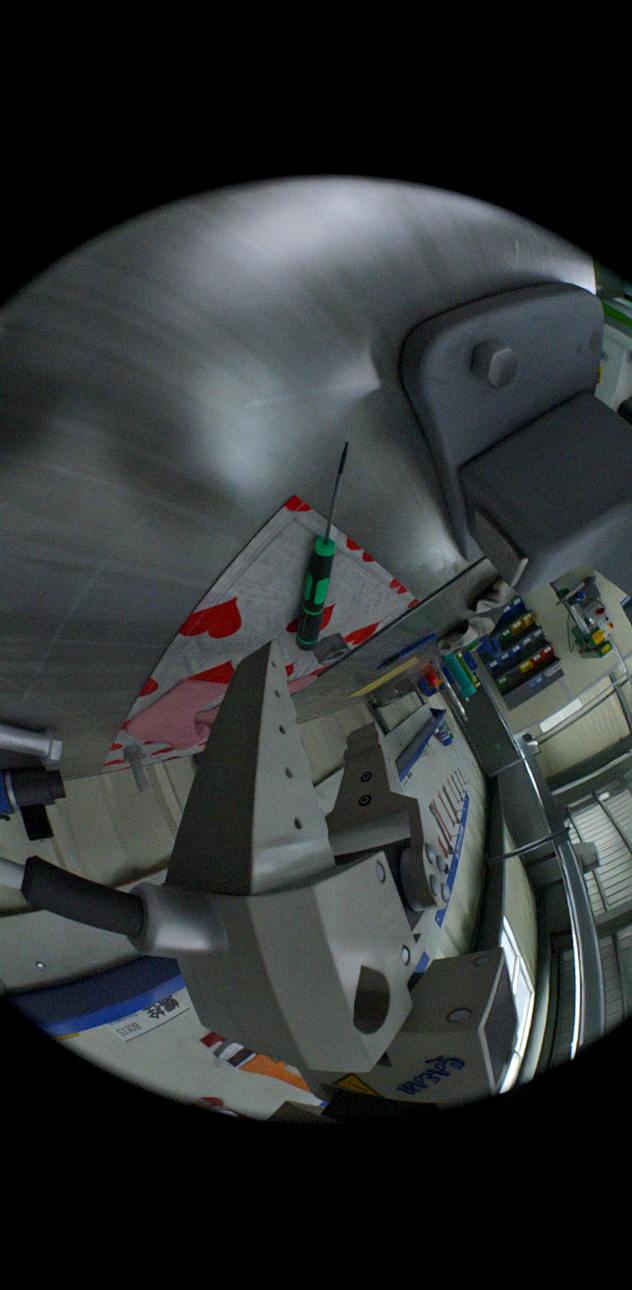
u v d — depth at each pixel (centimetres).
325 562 12.3
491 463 8.2
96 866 22.4
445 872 77.7
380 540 14.6
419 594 26.0
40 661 8.3
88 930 12.1
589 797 474.9
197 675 18.6
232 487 7.7
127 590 8.9
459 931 68.9
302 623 17.0
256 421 5.9
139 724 20.3
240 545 10.3
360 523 12.5
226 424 5.5
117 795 33.2
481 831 154.5
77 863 19.6
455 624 53.2
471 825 149.0
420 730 154.0
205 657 16.9
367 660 41.9
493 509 9.2
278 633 19.1
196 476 6.6
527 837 221.0
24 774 13.7
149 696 17.5
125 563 7.8
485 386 5.3
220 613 13.6
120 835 29.1
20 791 12.2
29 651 7.4
